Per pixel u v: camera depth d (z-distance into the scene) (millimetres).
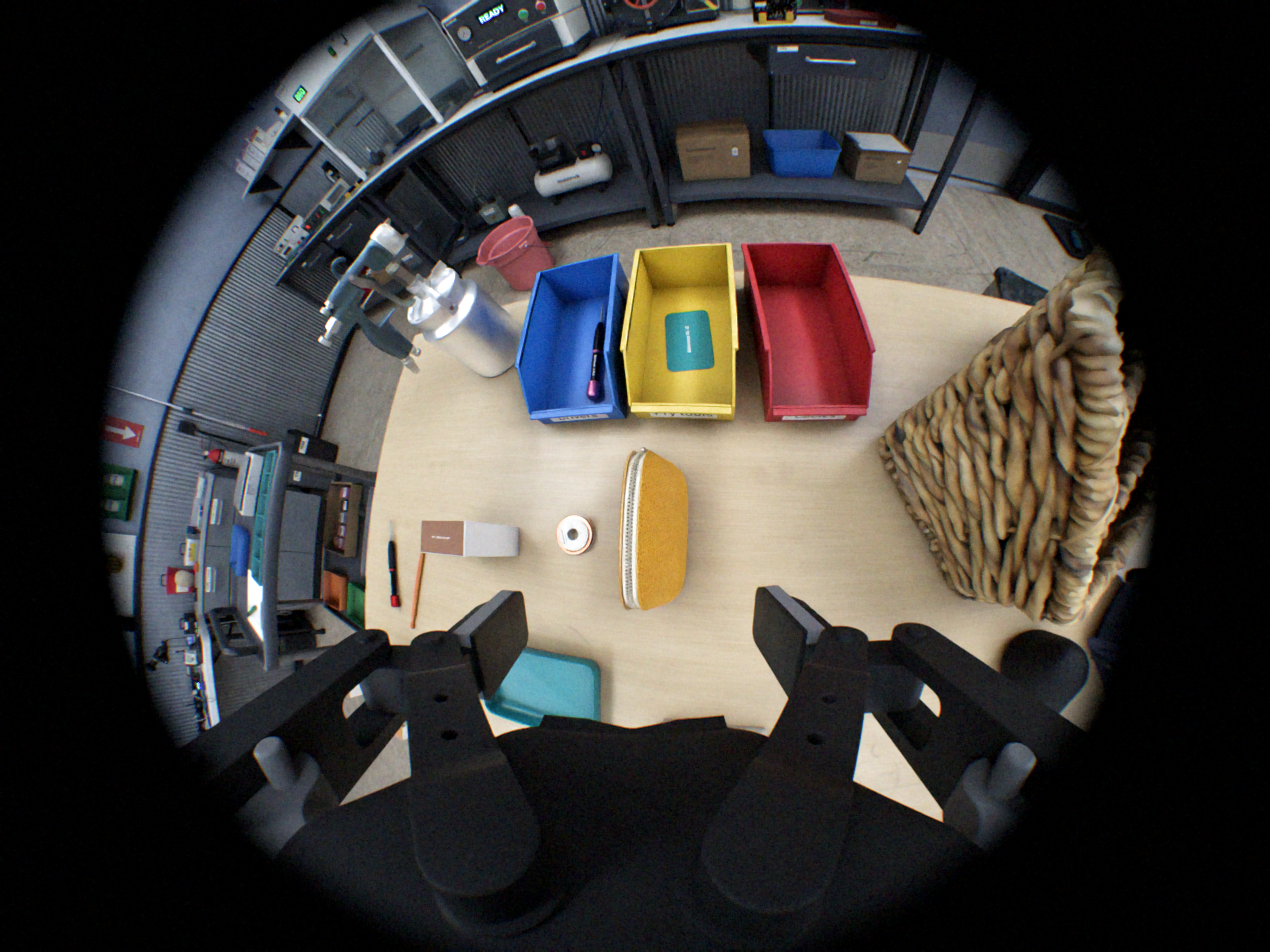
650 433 353
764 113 986
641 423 358
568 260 1498
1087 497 63
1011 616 186
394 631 409
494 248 1386
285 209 1228
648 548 235
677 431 345
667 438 346
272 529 443
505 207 1465
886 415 280
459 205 1589
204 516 884
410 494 446
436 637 63
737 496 314
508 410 416
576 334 406
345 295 219
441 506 420
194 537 857
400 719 55
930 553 239
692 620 301
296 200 1202
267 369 1486
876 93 675
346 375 2061
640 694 296
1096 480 57
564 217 1369
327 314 215
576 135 1245
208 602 844
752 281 275
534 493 378
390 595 407
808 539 285
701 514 320
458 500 412
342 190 1116
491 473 403
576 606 336
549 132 1216
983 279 837
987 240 839
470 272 1761
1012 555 130
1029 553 107
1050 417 78
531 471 386
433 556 408
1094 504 60
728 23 432
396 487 461
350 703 1389
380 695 53
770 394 278
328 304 210
